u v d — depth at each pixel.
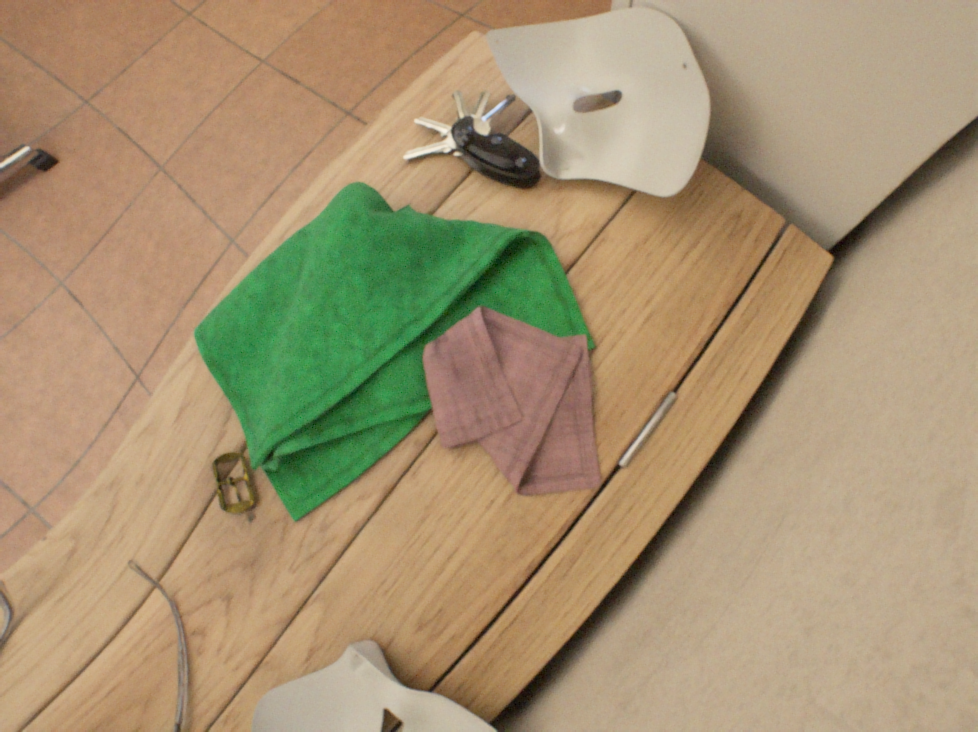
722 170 0.462
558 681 0.356
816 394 0.313
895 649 0.108
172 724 0.323
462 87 0.433
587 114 0.387
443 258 0.385
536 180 0.408
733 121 0.397
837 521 0.186
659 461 0.369
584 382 0.373
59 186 0.952
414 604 0.348
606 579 0.352
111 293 0.895
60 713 0.326
